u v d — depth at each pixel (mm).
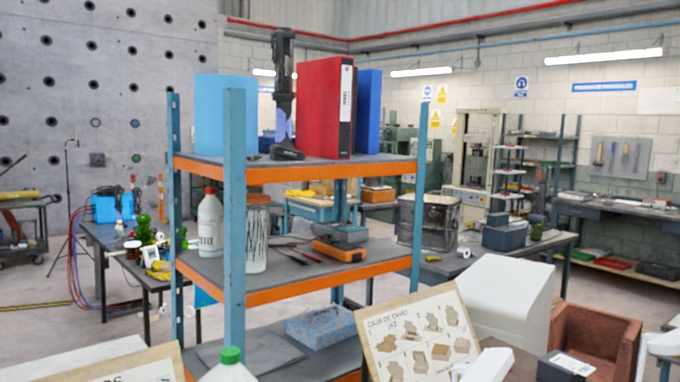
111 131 6265
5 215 5028
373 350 1255
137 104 6426
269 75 7665
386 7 7897
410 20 7494
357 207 4660
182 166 1322
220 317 3731
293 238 1660
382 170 1387
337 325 1616
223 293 1155
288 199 4702
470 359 1451
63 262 4974
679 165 4732
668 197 4825
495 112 5953
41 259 4869
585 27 5348
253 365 1413
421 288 4537
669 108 4760
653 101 4866
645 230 5010
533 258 4197
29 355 3069
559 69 5611
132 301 3923
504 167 6278
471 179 6386
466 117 6393
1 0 5351
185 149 6940
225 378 918
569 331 3226
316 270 1315
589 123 5383
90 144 6126
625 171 5106
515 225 3354
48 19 5656
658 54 4460
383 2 7966
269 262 1374
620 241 5210
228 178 1080
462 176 6523
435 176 6966
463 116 6366
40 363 1425
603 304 4291
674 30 4691
